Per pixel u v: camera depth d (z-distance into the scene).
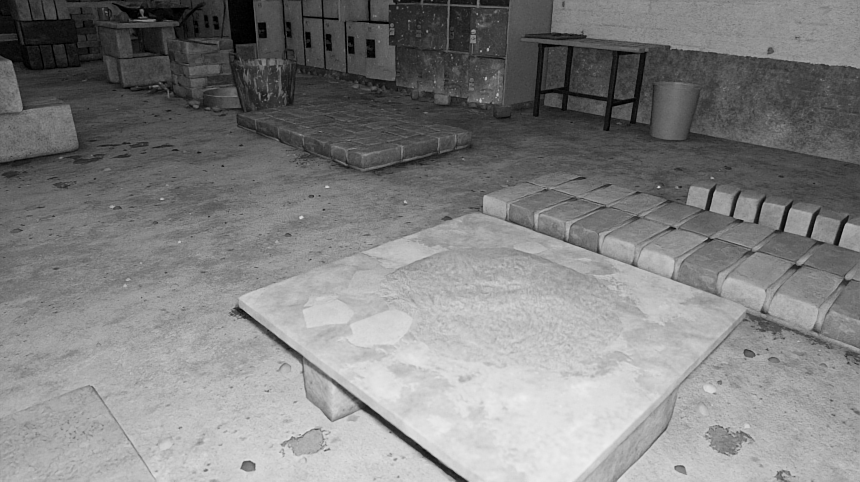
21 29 5.092
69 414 0.971
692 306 0.947
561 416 0.698
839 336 1.250
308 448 0.961
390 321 0.889
